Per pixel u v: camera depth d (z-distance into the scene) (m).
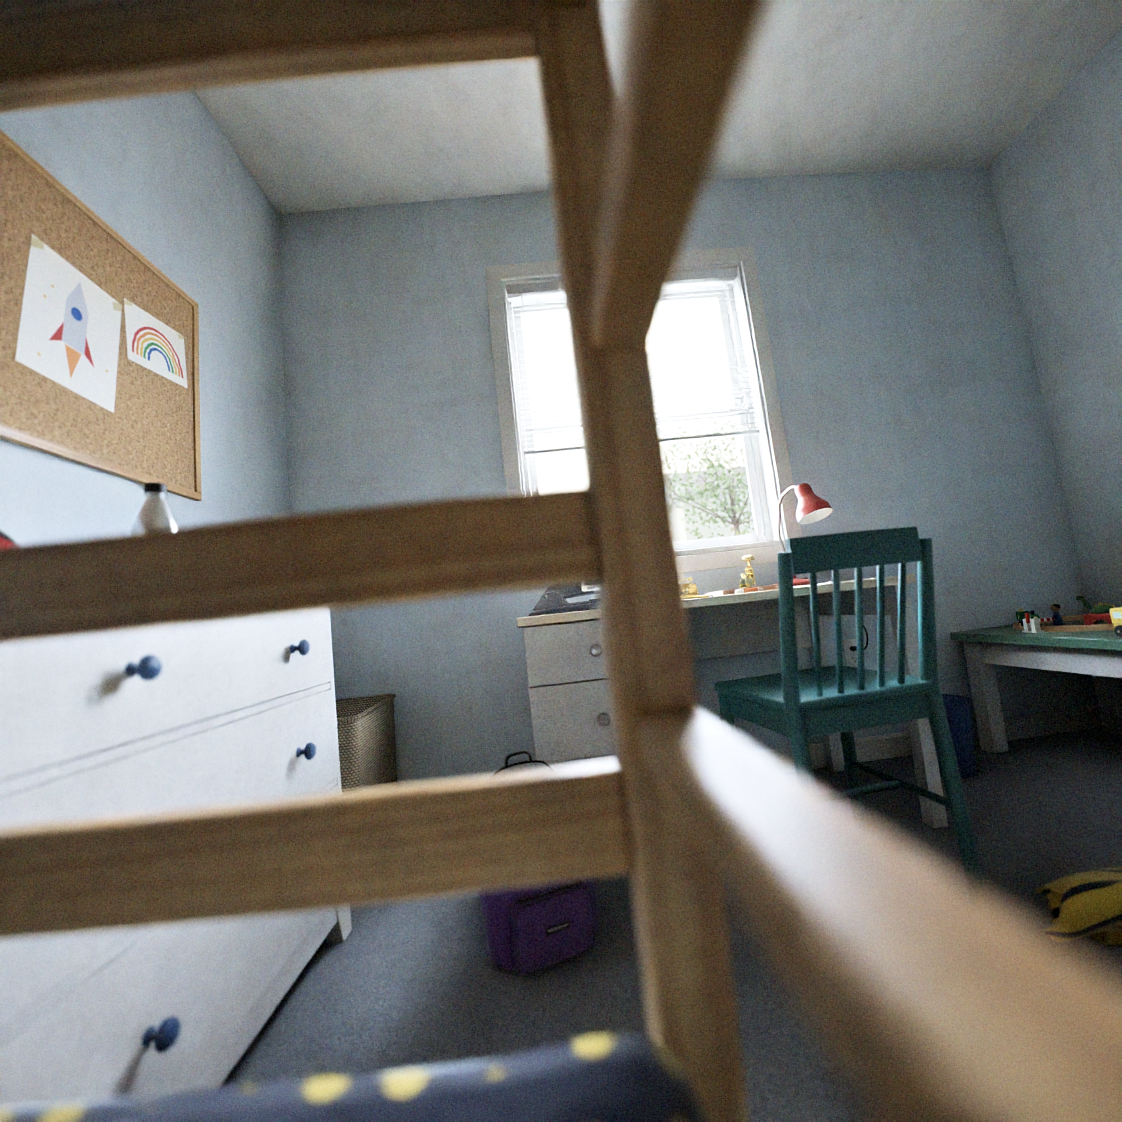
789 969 0.114
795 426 1.972
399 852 0.325
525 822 0.329
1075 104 1.746
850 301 2.038
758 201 2.076
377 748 1.512
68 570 0.338
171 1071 0.592
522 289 2.013
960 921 0.095
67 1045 0.475
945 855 1.152
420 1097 0.247
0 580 0.336
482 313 1.986
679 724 0.279
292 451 1.904
